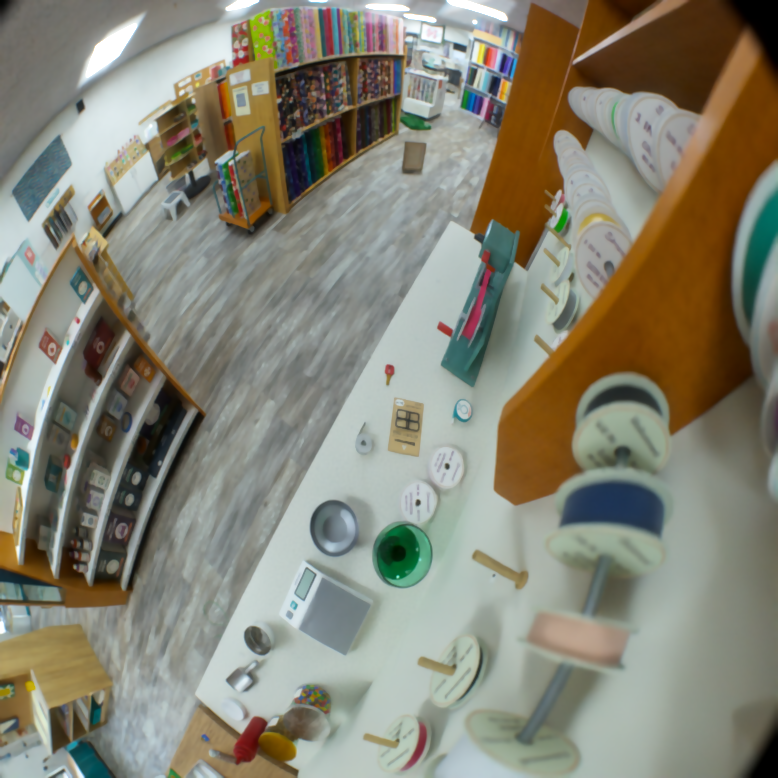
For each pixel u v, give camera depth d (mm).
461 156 3064
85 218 1811
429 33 4666
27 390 329
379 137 2867
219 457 1536
